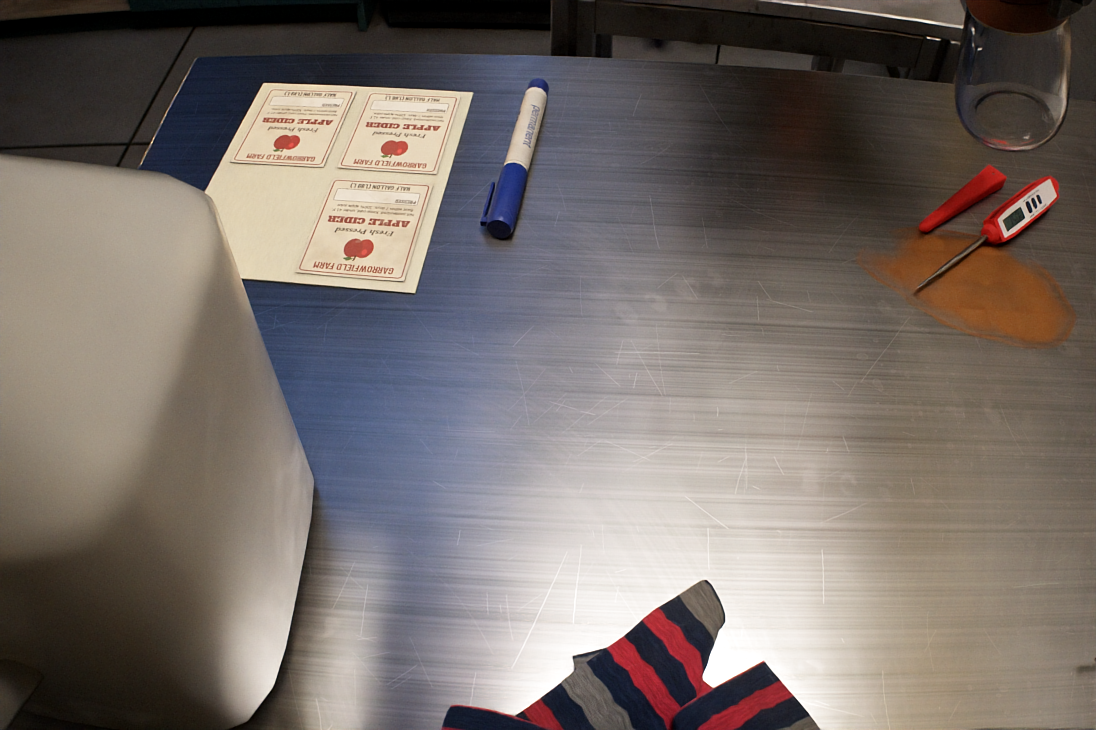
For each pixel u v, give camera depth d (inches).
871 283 20.00
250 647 14.88
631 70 24.70
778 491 16.82
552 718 14.20
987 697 14.32
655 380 18.35
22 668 14.41
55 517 16.26
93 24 89.55
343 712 14.26
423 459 17.20
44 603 15.18
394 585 15.65
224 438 17.42
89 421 17.61
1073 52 49.32
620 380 18.34
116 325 19.14
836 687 14.53
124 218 21.19
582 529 16.35
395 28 88.59
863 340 19.01
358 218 20.98
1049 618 15.15
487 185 21.78
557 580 15.75
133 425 17.57
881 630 15.13
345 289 19.76
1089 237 21.11
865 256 20.51
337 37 87.76
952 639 14.98
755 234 20.87
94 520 16.25
